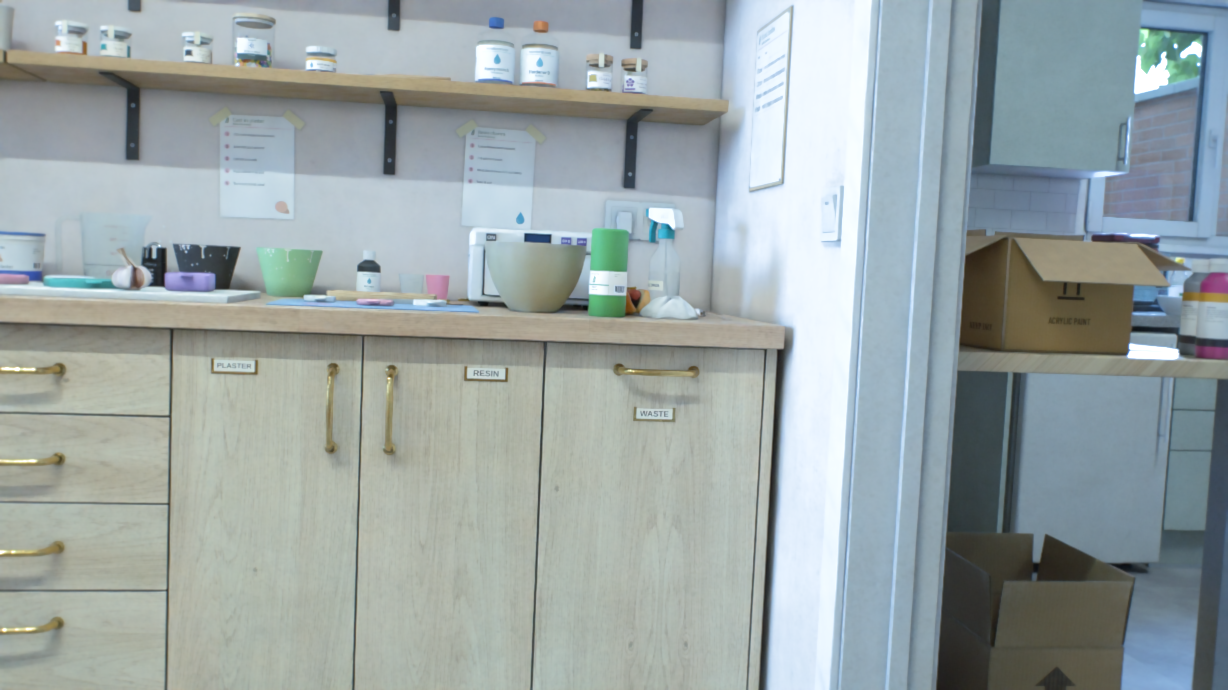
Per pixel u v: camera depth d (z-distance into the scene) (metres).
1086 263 1.724
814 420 1.760
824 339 1.726
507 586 1.878
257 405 1.793
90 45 2.253
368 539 1.837
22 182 2.254
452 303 2.205
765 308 2.055
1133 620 3.355
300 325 1.755
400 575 1.849
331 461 1.818
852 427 1.587
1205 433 3.937
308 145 2.332
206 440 1.785
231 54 2.295
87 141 2.266
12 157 2.248
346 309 1.764
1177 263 1.824
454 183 2.383
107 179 2.278
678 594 1.924
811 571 1.750
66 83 2.252
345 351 1.807
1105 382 3.820
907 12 1.544
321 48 2.159
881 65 1.545
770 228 2.040
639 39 2.412
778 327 1.872
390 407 1.780
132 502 1.776
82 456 1.759
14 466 1.745
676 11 2.425
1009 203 4.367
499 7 2.368
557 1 2.386
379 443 1.827
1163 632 3.249
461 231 2.393
